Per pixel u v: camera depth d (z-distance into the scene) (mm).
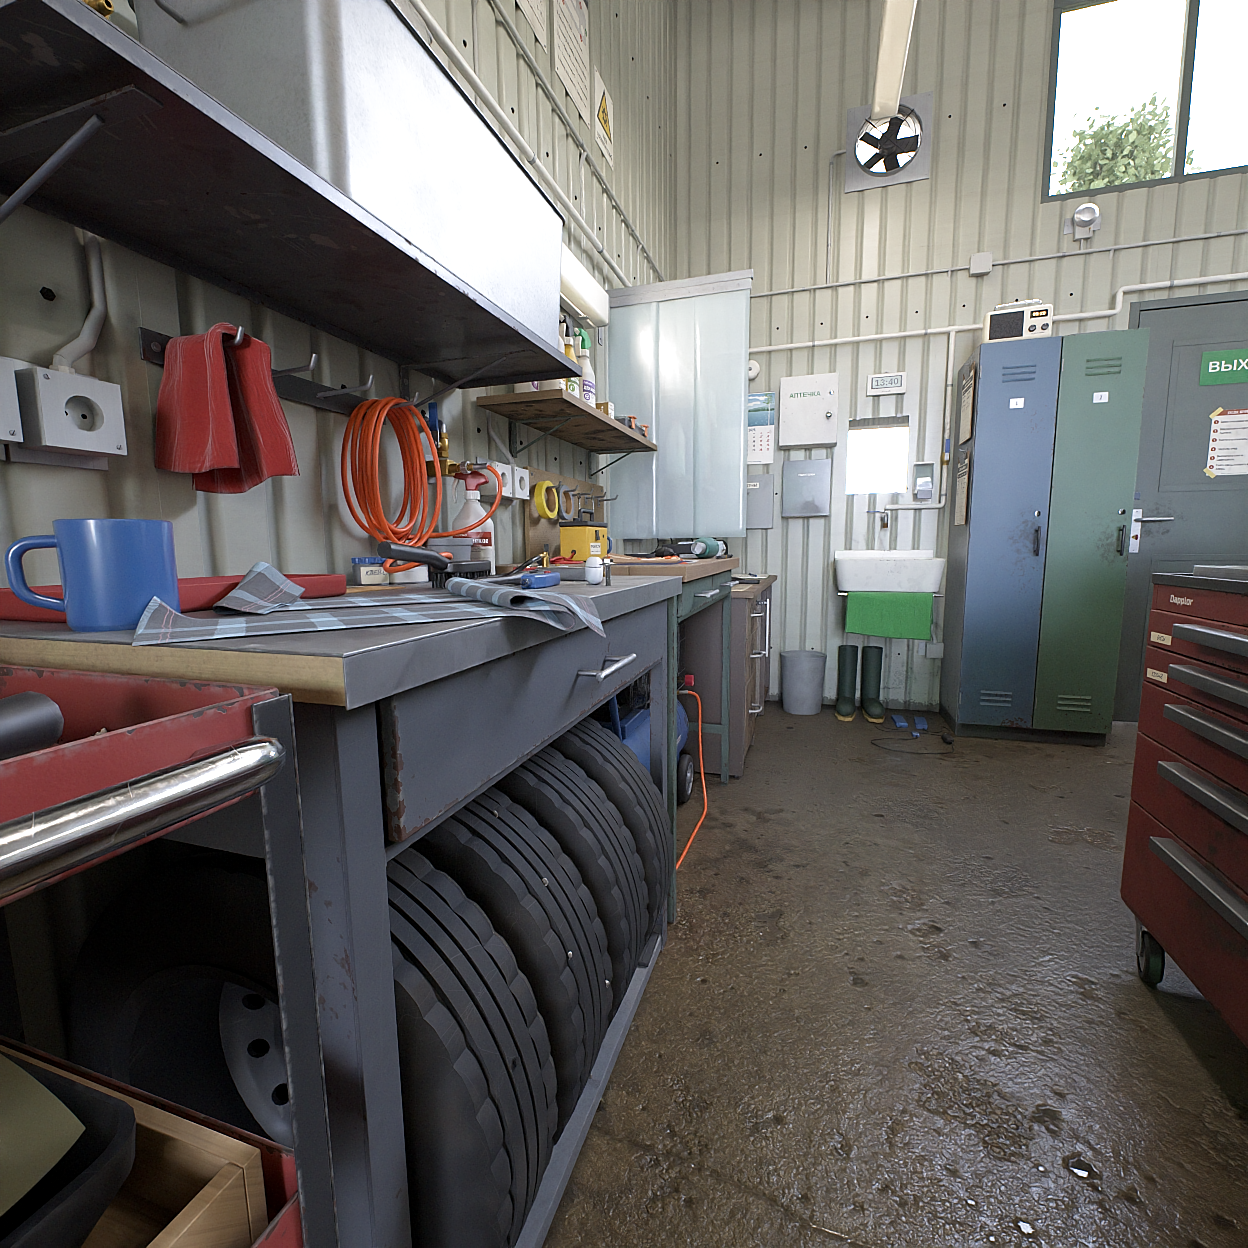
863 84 3079
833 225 3196
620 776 1084
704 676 2402
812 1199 857
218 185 647
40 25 446
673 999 1241
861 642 3416
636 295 2253
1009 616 2753
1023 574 2714
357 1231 482
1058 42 2818
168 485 810
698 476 2912
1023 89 2870
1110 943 1396
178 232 742
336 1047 462
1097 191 2844
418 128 799
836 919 1500
